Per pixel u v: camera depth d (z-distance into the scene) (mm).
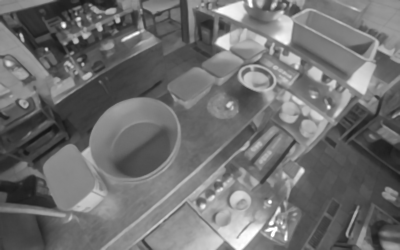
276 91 978
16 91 1985
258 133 1476
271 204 1357
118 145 736
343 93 1284
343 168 2469
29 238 483
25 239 469
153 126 790
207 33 3801
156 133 771
